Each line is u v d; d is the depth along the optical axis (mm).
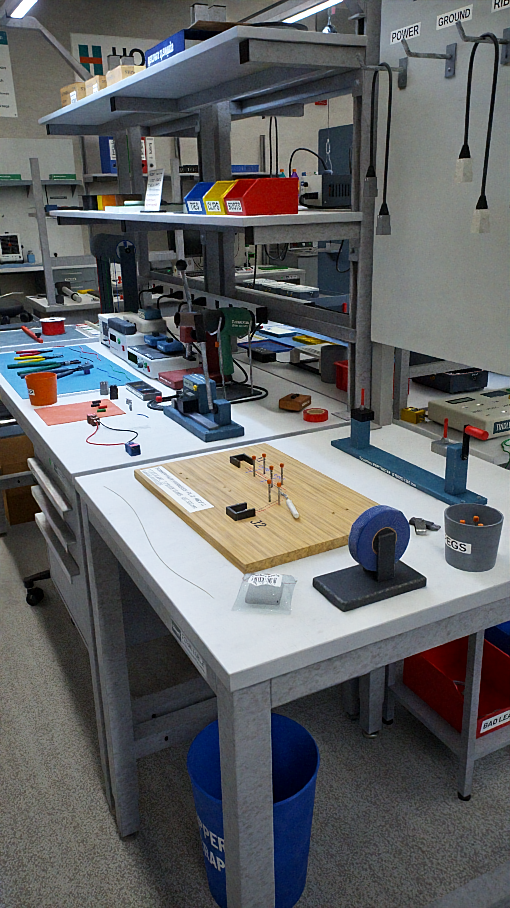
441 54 1299
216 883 1526
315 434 1670
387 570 998
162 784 1874
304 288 3917
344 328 1748
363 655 941
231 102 2309
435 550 1116
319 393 2027
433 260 1440
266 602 965
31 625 2588
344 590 979
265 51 1432
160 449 1598
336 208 1978
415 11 1373
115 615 1519
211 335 2129
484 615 1030
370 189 1490
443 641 1006
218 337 1915
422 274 1475
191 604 985
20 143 6052
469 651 1677
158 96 2173
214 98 2009
